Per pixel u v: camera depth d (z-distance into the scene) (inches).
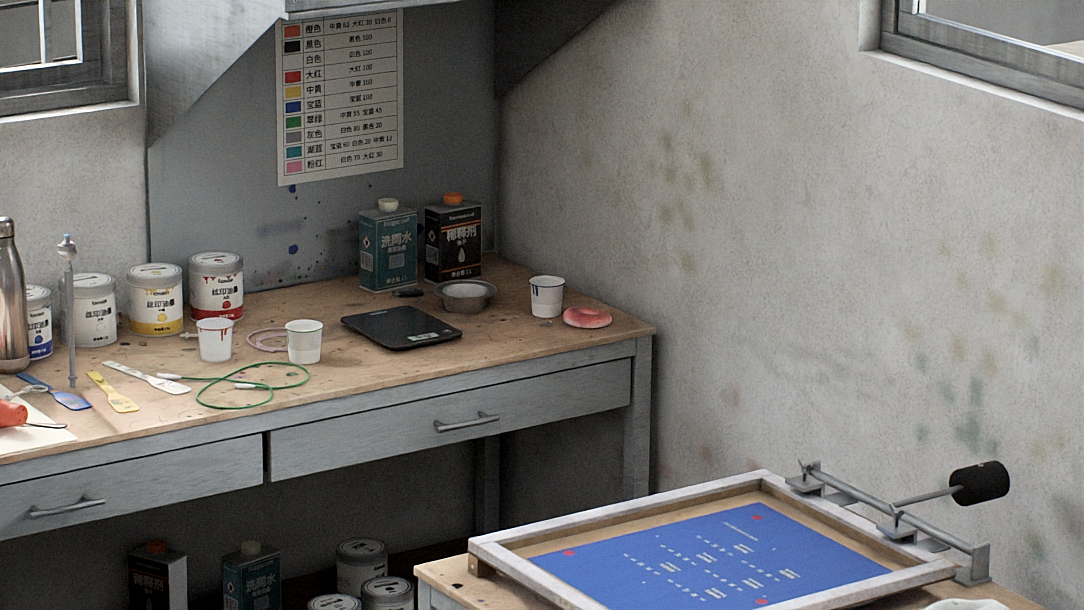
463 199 241.56
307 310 232.58
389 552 252.43
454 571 184.39
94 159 226.21
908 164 203.01
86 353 221.37
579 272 240.59
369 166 240.27
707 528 188.55
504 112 246.39
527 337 227.13
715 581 180.25
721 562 183.17
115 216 228.57
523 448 252.57
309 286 238.70
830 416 215.13
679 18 223.05
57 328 226.99
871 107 205.40
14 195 223.11
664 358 232.16
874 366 209.81
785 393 219.34
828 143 210.14
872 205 207.06
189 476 209.49
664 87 226.18
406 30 238.92
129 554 234.03
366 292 237.44
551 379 226.09
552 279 233.50
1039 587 198.55
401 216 236.95
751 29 215.65
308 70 234.53
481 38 243.36
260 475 212.96
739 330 223.00
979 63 198.12
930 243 202.38
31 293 219.71
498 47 243.74
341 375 217.66
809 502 190.89
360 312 232.35
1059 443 194.51
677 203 227.21
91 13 226.79
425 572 184.15
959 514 204.45
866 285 209.09
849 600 176.66
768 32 213.98
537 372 224.92
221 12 213.71
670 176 227.42
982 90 195.32
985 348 199.28
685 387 230.34
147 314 224.86
